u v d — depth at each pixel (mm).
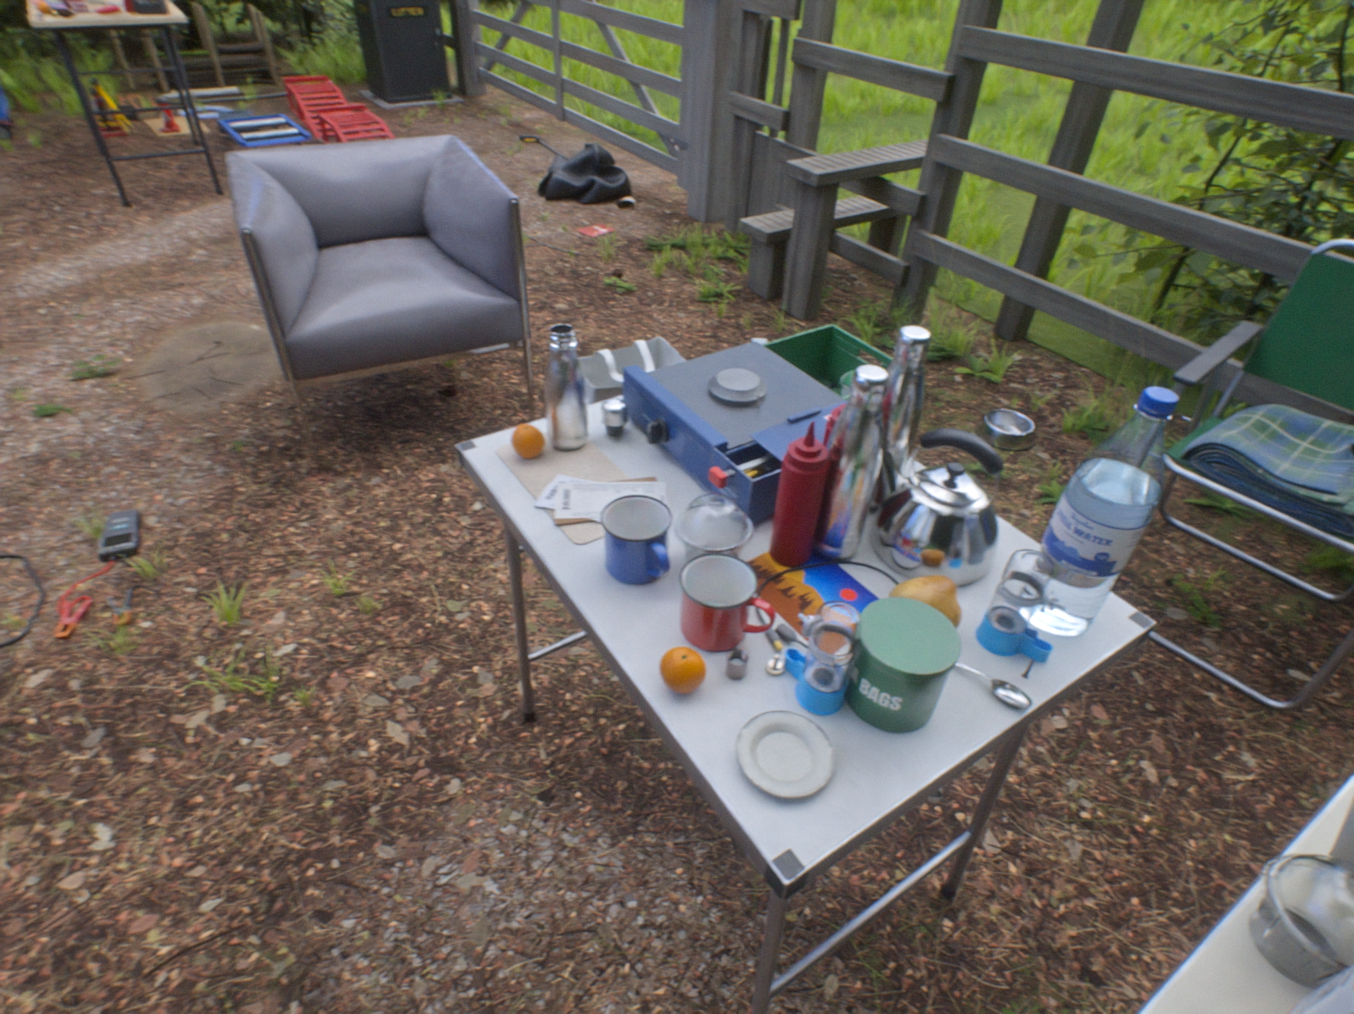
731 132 3850
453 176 2281
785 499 947
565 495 1094
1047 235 2847
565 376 1109
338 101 5312
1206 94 2041
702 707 830
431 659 1740
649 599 953
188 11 7181
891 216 3466
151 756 1523
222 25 7028
